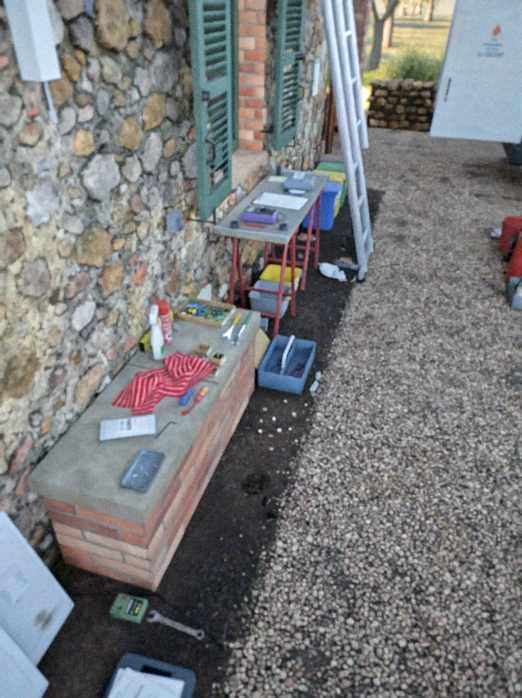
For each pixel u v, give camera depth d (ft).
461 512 7.139
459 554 6.596
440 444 8.251
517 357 10.258
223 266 10.508
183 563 6.385
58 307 5.491
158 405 6.364
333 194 14.945
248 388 8.748
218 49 7.425
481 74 16.978
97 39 5.374
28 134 4.613
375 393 9.204
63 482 5.338
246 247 11.801
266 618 5.848
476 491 7.443
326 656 5.558
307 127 15.613
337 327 11.104
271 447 8.047
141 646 5.571
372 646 5.634
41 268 5.082
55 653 5.511
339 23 10.335
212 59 7.137
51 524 6.176
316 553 6.553
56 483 5.326
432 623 5.875
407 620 5.878
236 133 11.220
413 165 22.029
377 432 8.429
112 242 6.338
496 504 7.244
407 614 5.942
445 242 15.126
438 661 5.545
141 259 7.121
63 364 5.771
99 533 5.686
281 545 6.619
